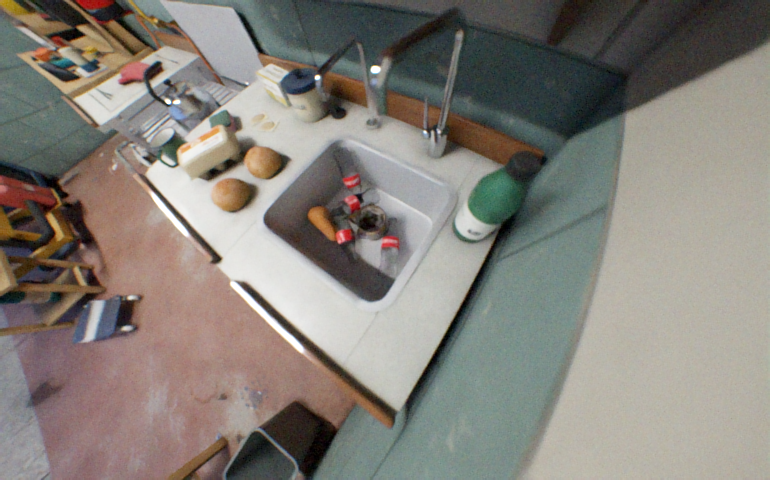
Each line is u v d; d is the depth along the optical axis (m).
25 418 1.048
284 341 1.148
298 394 1.039
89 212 1.671
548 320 0.148
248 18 0.508
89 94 0.777
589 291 0.125
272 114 0.562
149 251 1.443
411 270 0.360
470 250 0.370
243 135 0.537
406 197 0.558
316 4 0.379
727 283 0.062
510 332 0.188
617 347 0.087
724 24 0.127
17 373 1.150
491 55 0.300
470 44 0.304
